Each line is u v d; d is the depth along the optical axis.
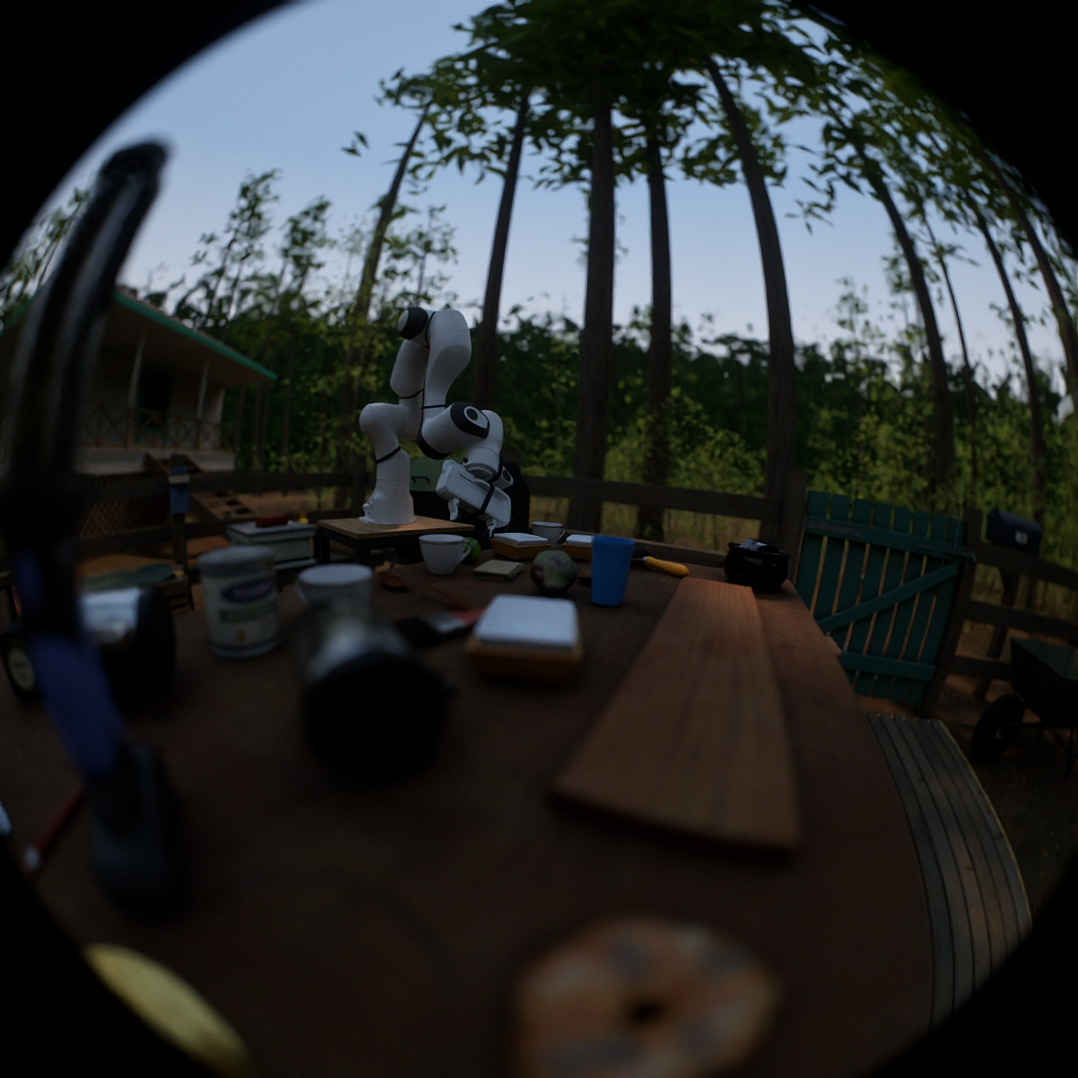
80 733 0.056
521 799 0.192
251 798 0.145
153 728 0.158
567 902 0.124
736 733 0.228
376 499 1.117
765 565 0.691
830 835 0.139
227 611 0.279
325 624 0.201
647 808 0.166
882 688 1.396
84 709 0.061
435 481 1.679
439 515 1.647
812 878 0.114
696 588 0.637
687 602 0.548
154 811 0.081
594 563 0.557
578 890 0.131
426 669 0.189
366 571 0.428
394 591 0.566
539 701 0.303
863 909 0.081
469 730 0.255
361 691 0.166
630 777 0.191
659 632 0.422
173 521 1.653
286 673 0.287
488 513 0.851
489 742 0.244
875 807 0.147
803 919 0.091
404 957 0.085
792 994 0.053
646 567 0.888
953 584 1.144
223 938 0.057
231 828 0.119
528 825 0.173
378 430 1.046
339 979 0.065
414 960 0.085
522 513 1.983
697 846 0.149
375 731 0.174
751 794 0.168
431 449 0.869
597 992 0.065
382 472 1.109
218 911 0.069
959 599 1.106
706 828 0.148
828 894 0.100
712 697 0.279
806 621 0.530
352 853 0.134
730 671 0.325
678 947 0.079
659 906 0.119
